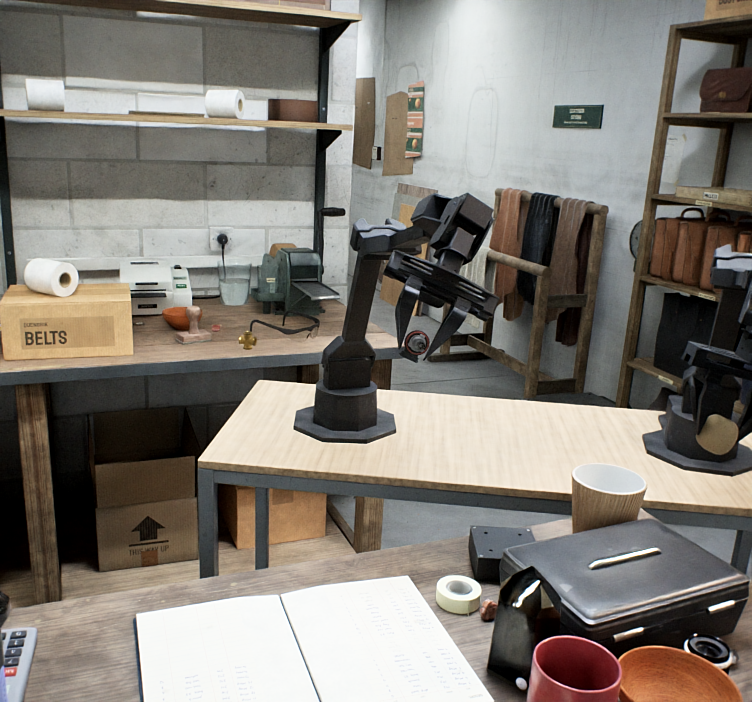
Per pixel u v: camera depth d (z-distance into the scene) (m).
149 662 0.818
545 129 4.830
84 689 0.789
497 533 1.071
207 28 2.566
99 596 0.945
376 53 7.198
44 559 2.091
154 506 2.320
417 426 1.577
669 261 3.438
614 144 4.248
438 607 0.957
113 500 2.269
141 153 2.603
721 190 3.434
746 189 3.455
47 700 0.771
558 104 4.690
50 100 2.287
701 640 0.838
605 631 0.820
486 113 5.466
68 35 2.424
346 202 2.918
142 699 0.776
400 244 1.213
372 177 7.478
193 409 2.931
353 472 1.352
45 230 2.564
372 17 7.231
